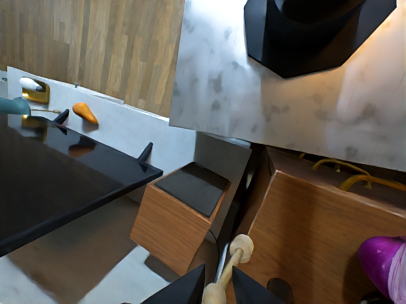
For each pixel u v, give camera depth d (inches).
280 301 2.87
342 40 10.56
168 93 43.97
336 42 10.66
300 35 9.69
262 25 11.91
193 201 14.45
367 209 9.14
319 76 11.46
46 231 11.04
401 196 18.51
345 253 9.79
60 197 13.42
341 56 10.67
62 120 32.12
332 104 11.42
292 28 9.49
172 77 42.97
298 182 10.11
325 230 9.96
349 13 8.46
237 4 12.59
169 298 2.81
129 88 48.03
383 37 10.20
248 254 6.01
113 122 29.12
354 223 9.43
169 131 25.51
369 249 8.15
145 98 46.62
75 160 19.80
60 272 16.80
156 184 14.77
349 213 9.44
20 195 12.54
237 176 22.84
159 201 14.41
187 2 13.84
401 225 8.77
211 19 13.37
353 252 9.65
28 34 59.48
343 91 11.13
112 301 15.74
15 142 19.91
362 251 8.43
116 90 49.75
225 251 25.52
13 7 60.08
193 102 14.85
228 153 22.84
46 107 34.80
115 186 17.09
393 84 10.32
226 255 23.07
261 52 12.16
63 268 17.19
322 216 9.91
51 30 55.46
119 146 29.38
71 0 50.84
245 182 40.16
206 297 3.28
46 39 56.85
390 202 13.54
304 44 10.54
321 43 10.77
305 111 12.01
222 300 3.24
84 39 51.28
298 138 12.40
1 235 9.53
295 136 12.45
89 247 19.96
